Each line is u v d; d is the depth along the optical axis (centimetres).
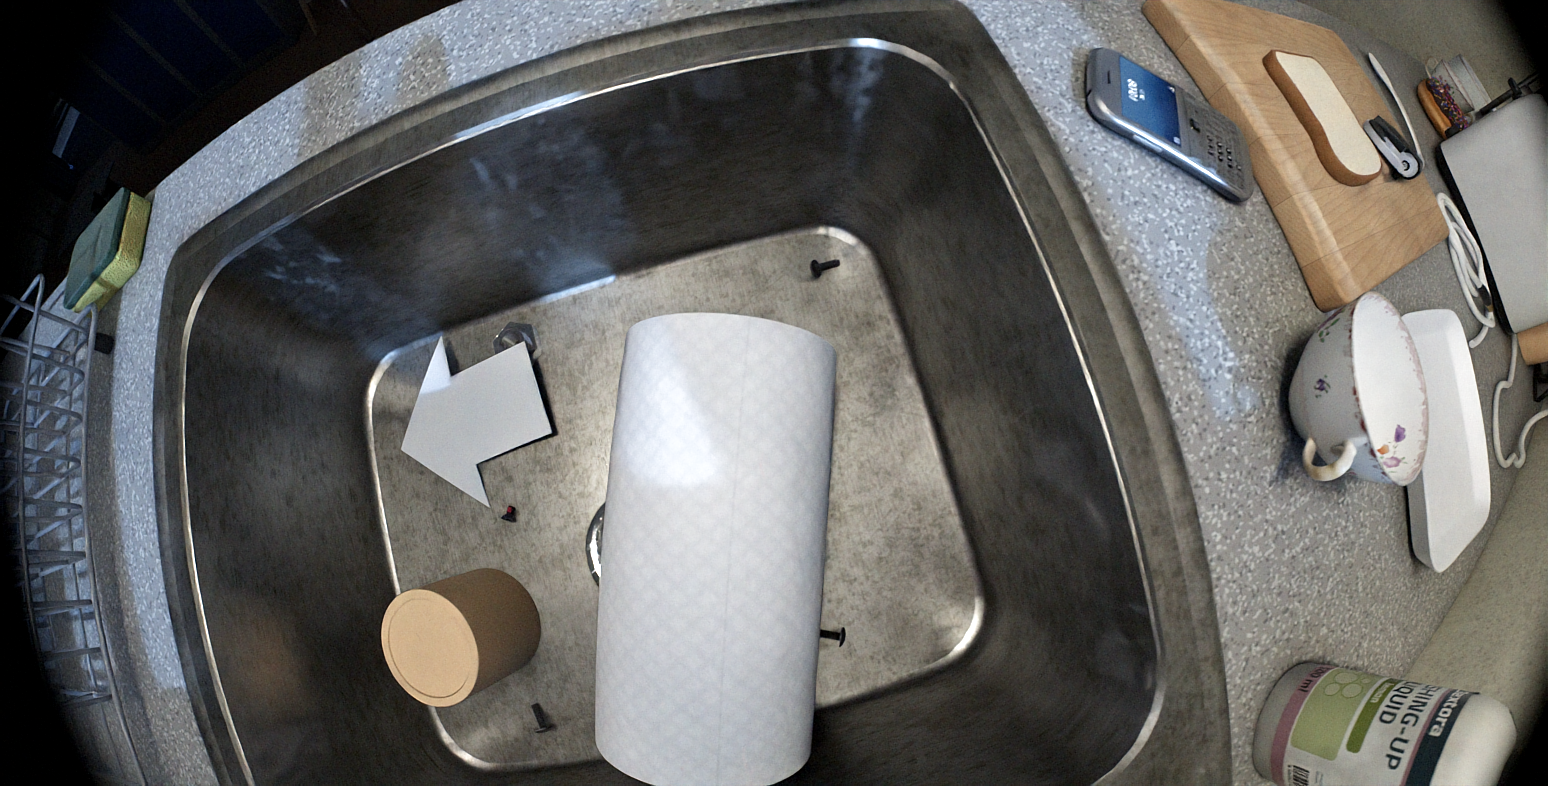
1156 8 24.6
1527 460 23.5
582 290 36.8
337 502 28.2
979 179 23.6
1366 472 15.3
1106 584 21.2
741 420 23.5
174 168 111.8
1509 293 24.4
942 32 23.1
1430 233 23.8
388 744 24.2
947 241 28.4
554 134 22.6
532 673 31.3
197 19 82.8
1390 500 20.6
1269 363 21.3
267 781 14.0
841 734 28.4
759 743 21.2
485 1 22.3
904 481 35.8
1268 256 22.7
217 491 18.0
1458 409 22.1
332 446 29.0
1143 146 22.8
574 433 34.8
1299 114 22.8
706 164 28.9
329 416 29.4
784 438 24.3
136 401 16.0
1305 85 22.5
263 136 19.9
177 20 75.9
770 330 24.8
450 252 27.6
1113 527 20.2
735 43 22.0
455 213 24.8
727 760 20.4
